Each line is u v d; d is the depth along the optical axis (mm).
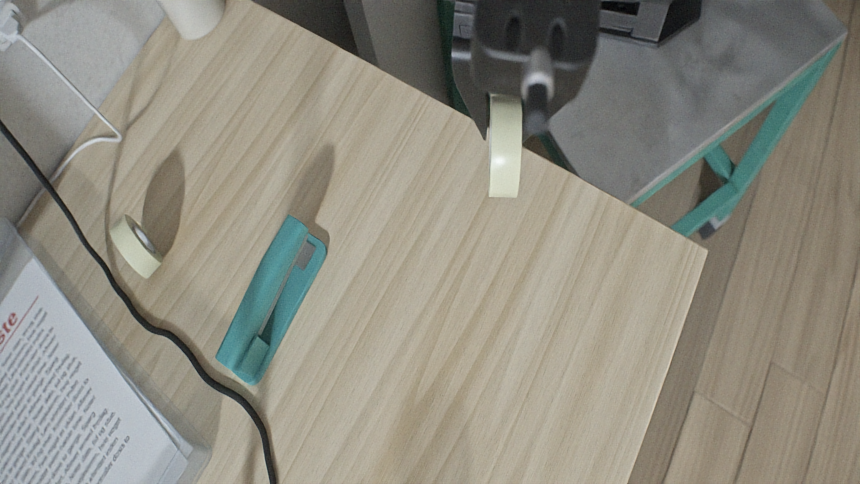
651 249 483
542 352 462
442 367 468
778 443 1070
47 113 574
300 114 583
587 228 497
